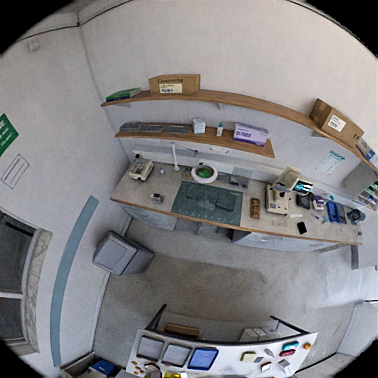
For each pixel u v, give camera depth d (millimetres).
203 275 1541
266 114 708
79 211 990
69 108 579
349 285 956
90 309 1026
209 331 959
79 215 995
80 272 992
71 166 811
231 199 1099
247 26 191
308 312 978
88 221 1104
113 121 1052
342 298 864
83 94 621
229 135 878
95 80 627
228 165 1153
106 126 1036
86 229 1101
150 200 1115
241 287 1417
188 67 544
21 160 376
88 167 998
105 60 468
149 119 992
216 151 1165
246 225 979
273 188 994
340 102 333
